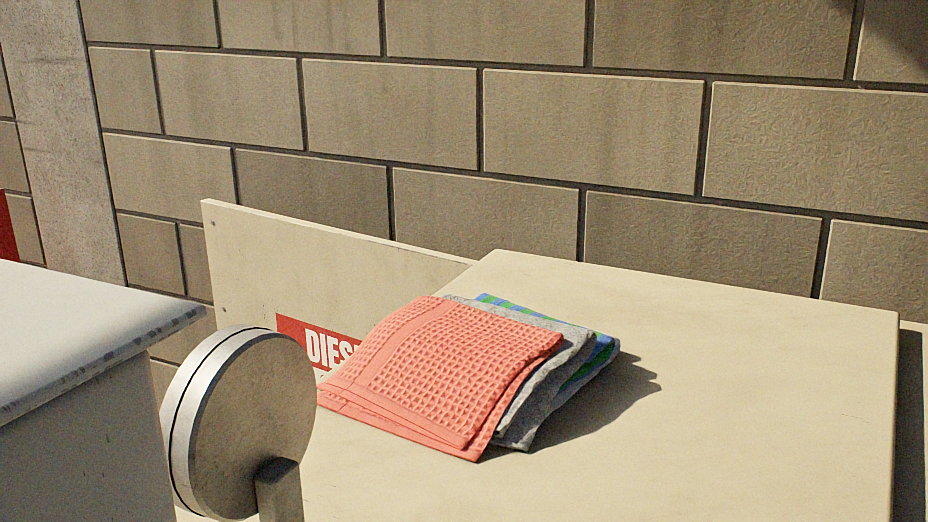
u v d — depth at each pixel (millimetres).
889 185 1231
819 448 756
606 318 1025
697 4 1272
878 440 767
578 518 668
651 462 739
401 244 1377
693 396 846
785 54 1239
